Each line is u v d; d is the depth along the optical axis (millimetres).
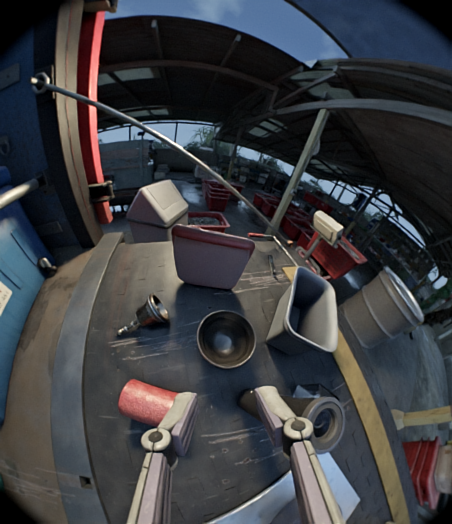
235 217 2551
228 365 203
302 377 258
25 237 121
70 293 234
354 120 733
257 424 173
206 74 862
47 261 205
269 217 3067
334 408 66
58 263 267
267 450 131
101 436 75
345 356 304
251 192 4722
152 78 733
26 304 122
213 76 921
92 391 127
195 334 288
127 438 95
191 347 265
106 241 406
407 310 492
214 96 1683
